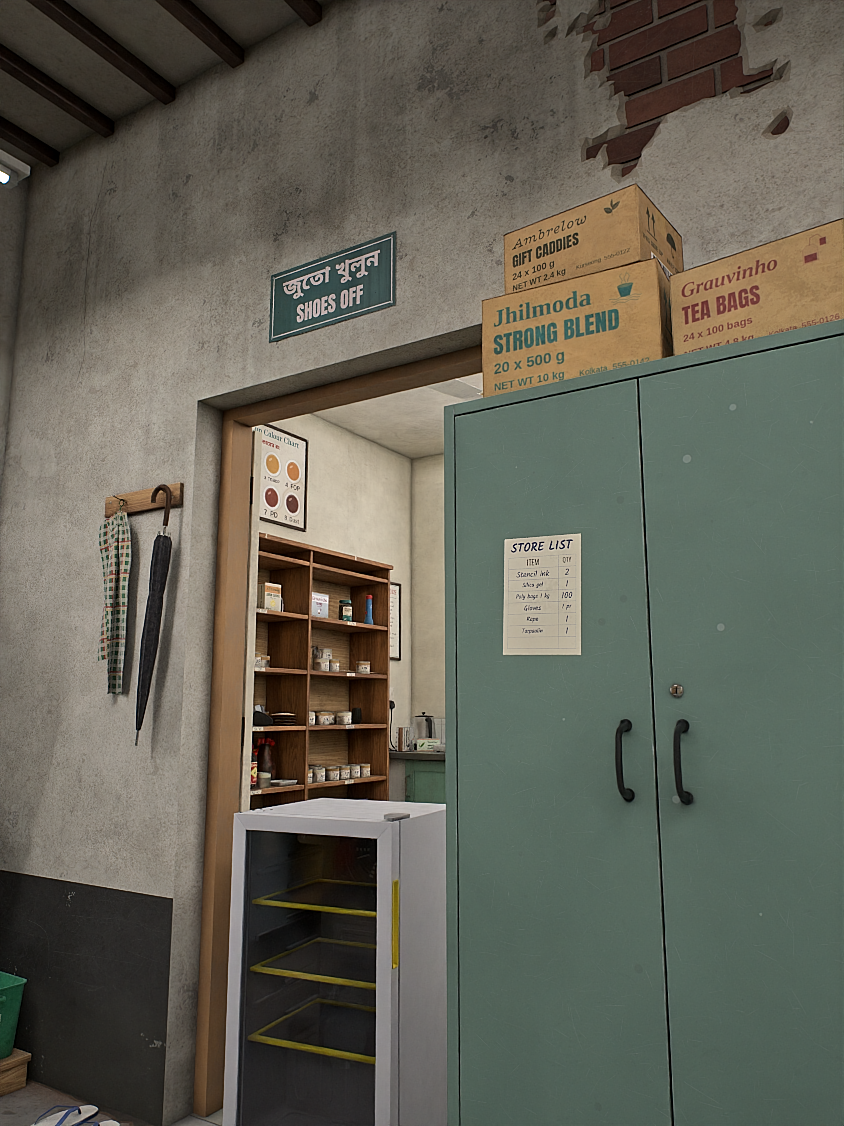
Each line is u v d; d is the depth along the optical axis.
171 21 2.731
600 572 1.457
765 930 1.240
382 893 2.094
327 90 2.604
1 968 2.813
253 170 2.732
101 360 3.017
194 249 2.832
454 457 1.653
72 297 3.171
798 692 1.263
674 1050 1.281
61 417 3.095
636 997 1.322
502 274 2.161
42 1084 2.619
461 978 1.482
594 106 2.090
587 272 1.667
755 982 1.237
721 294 1.507
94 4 2.665
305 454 4.788
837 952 1.187
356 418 4.949
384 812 2.327
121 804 2.622
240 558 2.739
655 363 1.460
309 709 4.611
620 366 1.590
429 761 4.729
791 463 1.317
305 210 2.577
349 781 4.413
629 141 2.032
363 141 2.491
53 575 2.980
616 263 1.631
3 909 2.853
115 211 3.106
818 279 1.404
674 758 1.301
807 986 1.201
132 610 2.729
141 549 2.750
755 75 1.889
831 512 1.276
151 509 2.736
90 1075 2.520
